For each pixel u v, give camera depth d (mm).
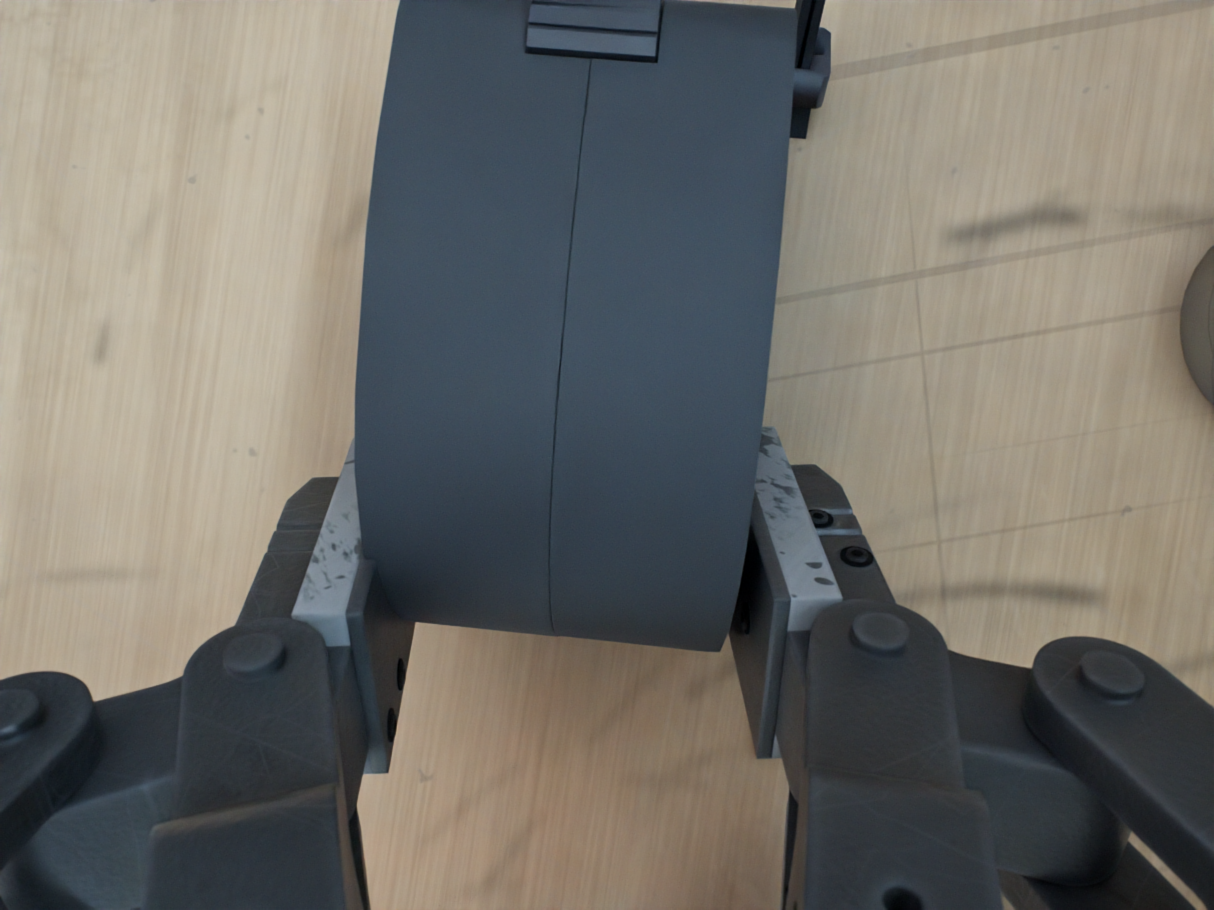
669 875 156
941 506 153
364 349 92
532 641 156
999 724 87
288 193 157
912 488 153
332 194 157
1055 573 152
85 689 83
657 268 90
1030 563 152
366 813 158
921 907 61
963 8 151
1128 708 82
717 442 91
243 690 83
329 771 76
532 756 157
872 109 152
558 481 93
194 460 158
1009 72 151
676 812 156
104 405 159
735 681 155
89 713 81
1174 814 72
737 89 91
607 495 93
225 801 73
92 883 83
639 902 156
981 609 153
